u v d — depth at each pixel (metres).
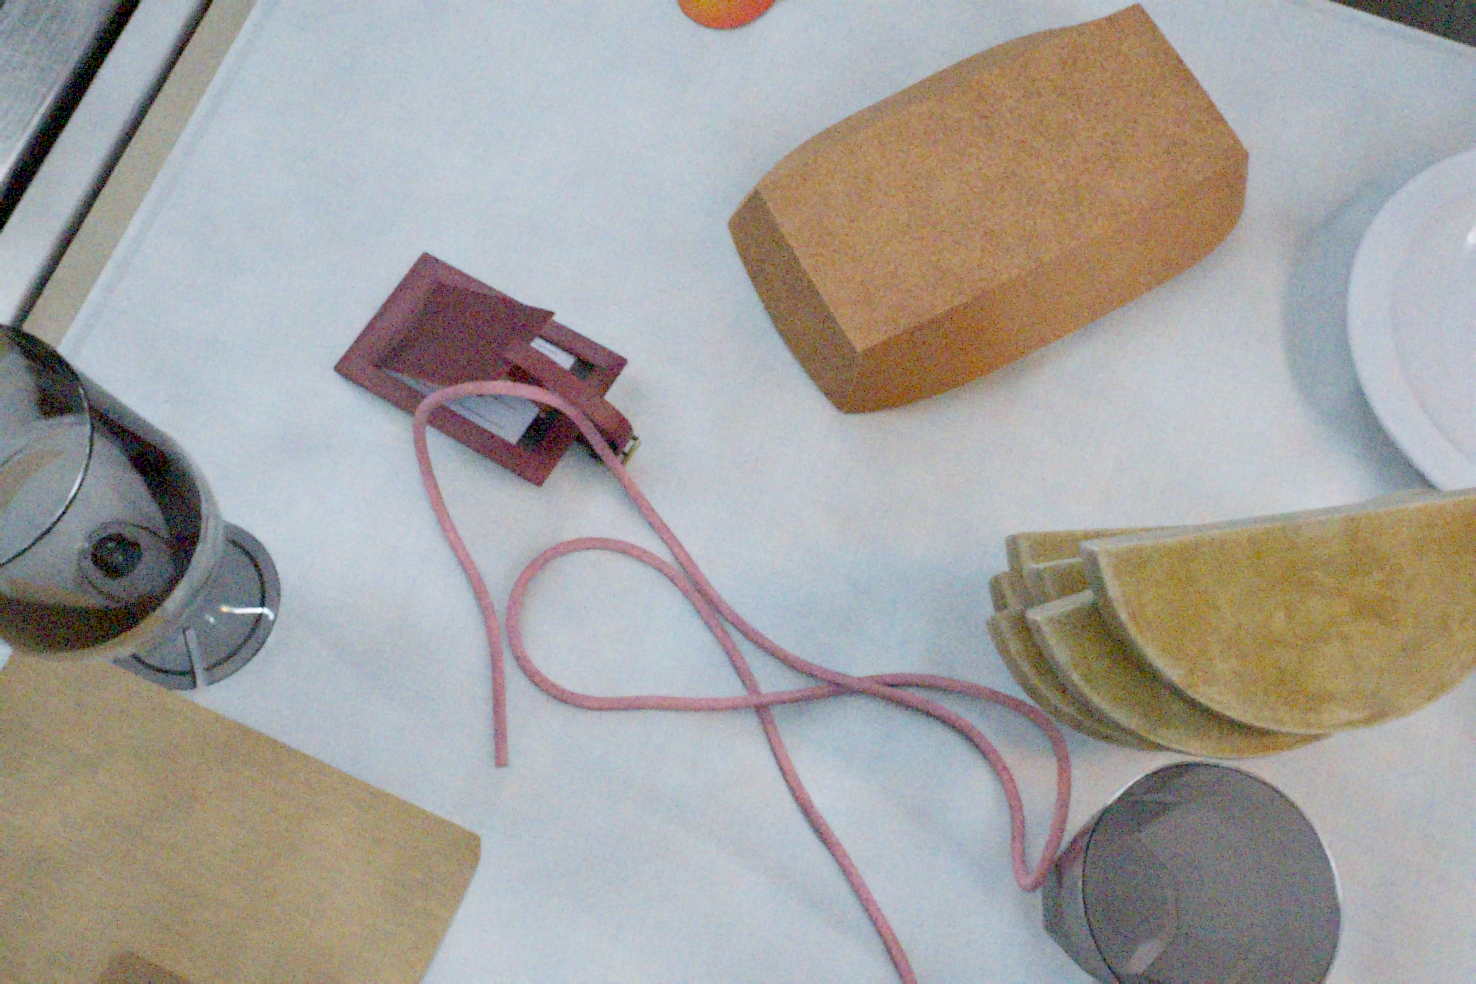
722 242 0.649
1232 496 0.619
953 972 0.555
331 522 0.601
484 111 0.665
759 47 0.681
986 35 0.687
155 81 0.660
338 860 0.558
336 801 0.564
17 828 0.558
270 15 0.676
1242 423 0.630
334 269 0.637
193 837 0.559
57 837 0.557
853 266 0.602
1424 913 0.568
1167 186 0.619
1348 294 0.621
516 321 0.581
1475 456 0.606
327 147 0.656
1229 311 0.646
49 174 0.641
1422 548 0.432
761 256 0.627
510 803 0.568
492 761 0.573
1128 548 0.435
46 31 0.652
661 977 0.550
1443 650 0.433
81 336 0.623
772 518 0.609
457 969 0.549
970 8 0.692
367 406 0.618
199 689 0.578
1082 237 0.610
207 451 0.609
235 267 0.636
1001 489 0.616
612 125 0.665
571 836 0.565
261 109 0.661
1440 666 0.433
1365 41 0.693
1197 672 0.436
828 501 0.612
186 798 0.563
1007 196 0.615
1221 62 0.687
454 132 0.661
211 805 0.563
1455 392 0.625
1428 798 0.582
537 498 0.608
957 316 0.601
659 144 0.663
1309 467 0.625
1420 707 0.433
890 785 0.576
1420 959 0.563
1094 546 0.440
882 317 0.595
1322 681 0.434
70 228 0.636
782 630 0.594
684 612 0.595
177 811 0.562
